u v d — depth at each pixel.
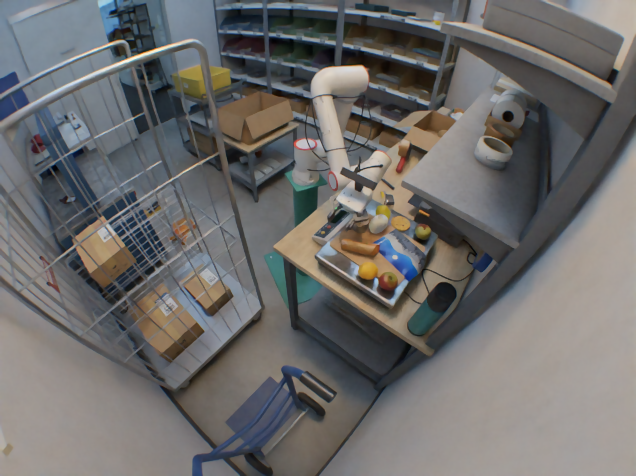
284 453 1.286
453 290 0.719
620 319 0.154
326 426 1.399
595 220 0.278
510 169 0.625
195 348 1.530
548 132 0.824
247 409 1.444
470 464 0.240
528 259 0.454
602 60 0.262
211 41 3.648
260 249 2.264
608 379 0.133
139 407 0.890
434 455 0.343
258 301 1.770
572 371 0.186
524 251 0.452
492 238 0.508
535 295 0.378
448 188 0.551
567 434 0.140
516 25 0.332
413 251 1.035
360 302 0.984
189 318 1.498
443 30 0.328
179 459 0.777
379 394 1.448
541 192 0.539
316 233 1.160
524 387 0.254
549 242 0.426
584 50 0.275
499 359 0.374
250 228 2.415
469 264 1.102
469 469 0.234
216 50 3.817
